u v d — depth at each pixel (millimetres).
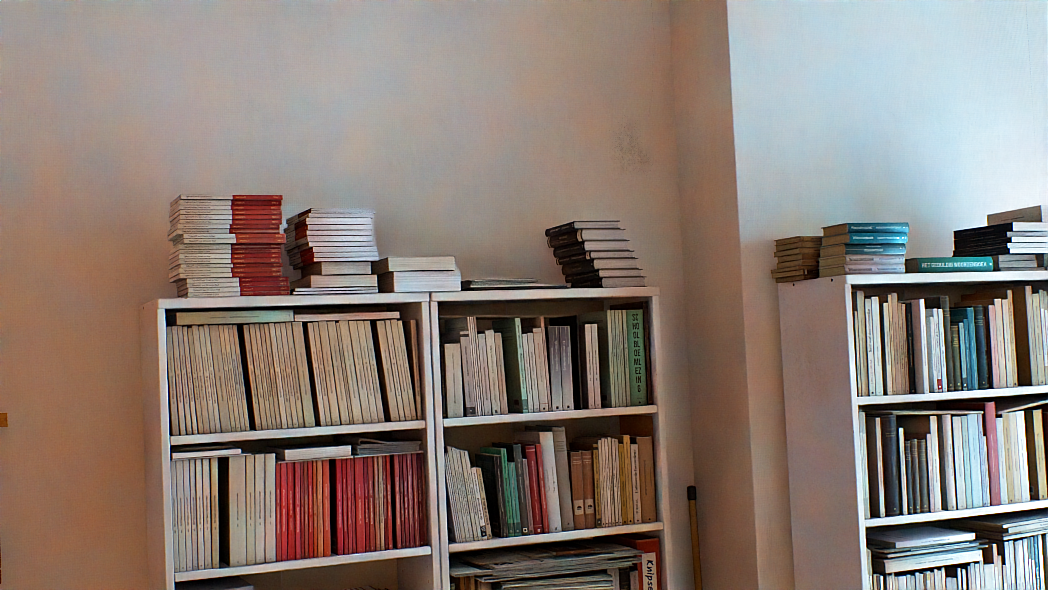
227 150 3190
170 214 2954
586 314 3358
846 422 3167
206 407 2851
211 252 2860
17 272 2982
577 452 3196
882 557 3200
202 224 2853
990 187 3758
